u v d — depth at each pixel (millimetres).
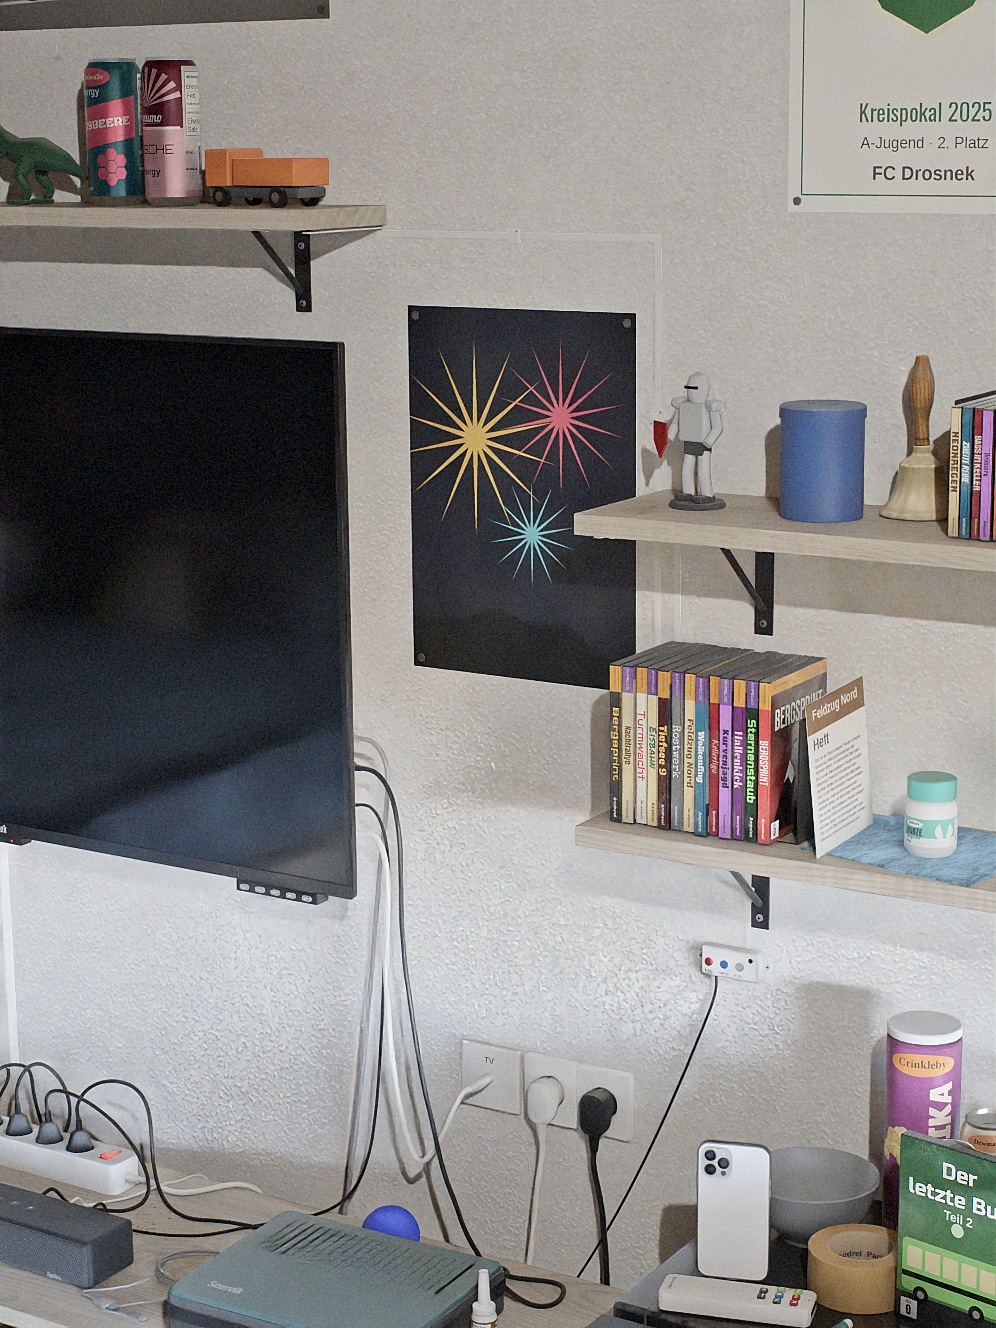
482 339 2802
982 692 2564
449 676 2913
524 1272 2917
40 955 3353
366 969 3060
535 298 2758
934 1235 2367
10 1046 3392
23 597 3095
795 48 2539
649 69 2632
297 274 2918
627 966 2857
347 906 3058
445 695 2921
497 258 2774
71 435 3004
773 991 2761
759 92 2571
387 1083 3076
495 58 2728
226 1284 2757
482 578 2862
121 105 2889
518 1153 2989
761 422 2640
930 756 2608
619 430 2731
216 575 2926
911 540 2367
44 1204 2966
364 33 2811
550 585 2815
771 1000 2765
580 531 2549
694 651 2644
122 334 2932
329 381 2788
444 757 2939
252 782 2955
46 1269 2896
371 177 2842
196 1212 3087
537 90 2708
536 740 2866
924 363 2475
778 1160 2638
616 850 2597
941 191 2486
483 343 2802
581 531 2548
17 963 3379
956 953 2634
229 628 2930
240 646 2926
